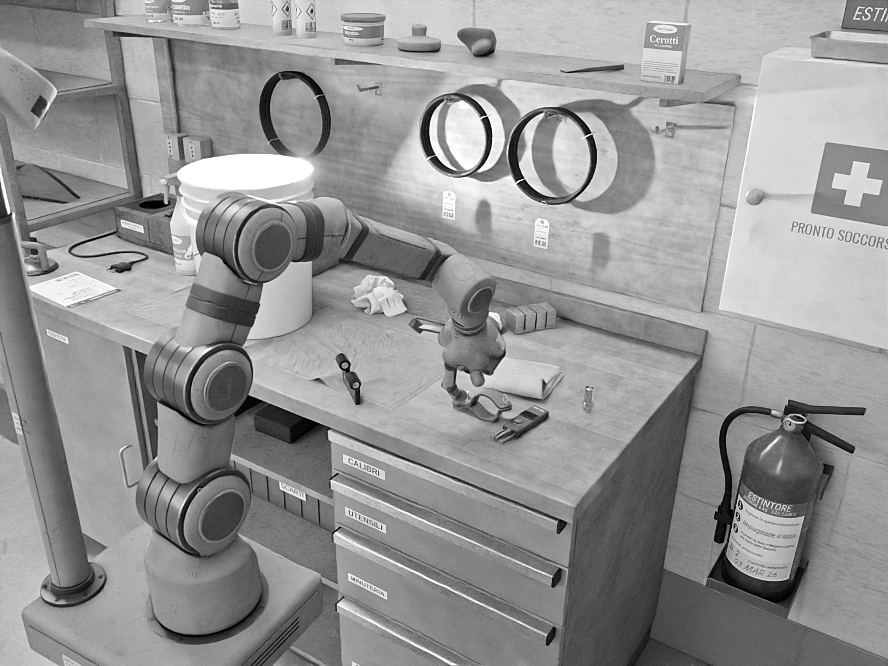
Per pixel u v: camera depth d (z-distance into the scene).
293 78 2.280
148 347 1.984
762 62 1.530
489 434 1.641
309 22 2.082
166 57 2.546
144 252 2.490
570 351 1.961
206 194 1.829
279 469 2.023
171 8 2.364
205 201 1.835
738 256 1.682
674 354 1.955
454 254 1.403
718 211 1.820
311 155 2.319
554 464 1.554
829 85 1.483
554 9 1.867
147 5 2.336
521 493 1.501
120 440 2.274
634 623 2.129
